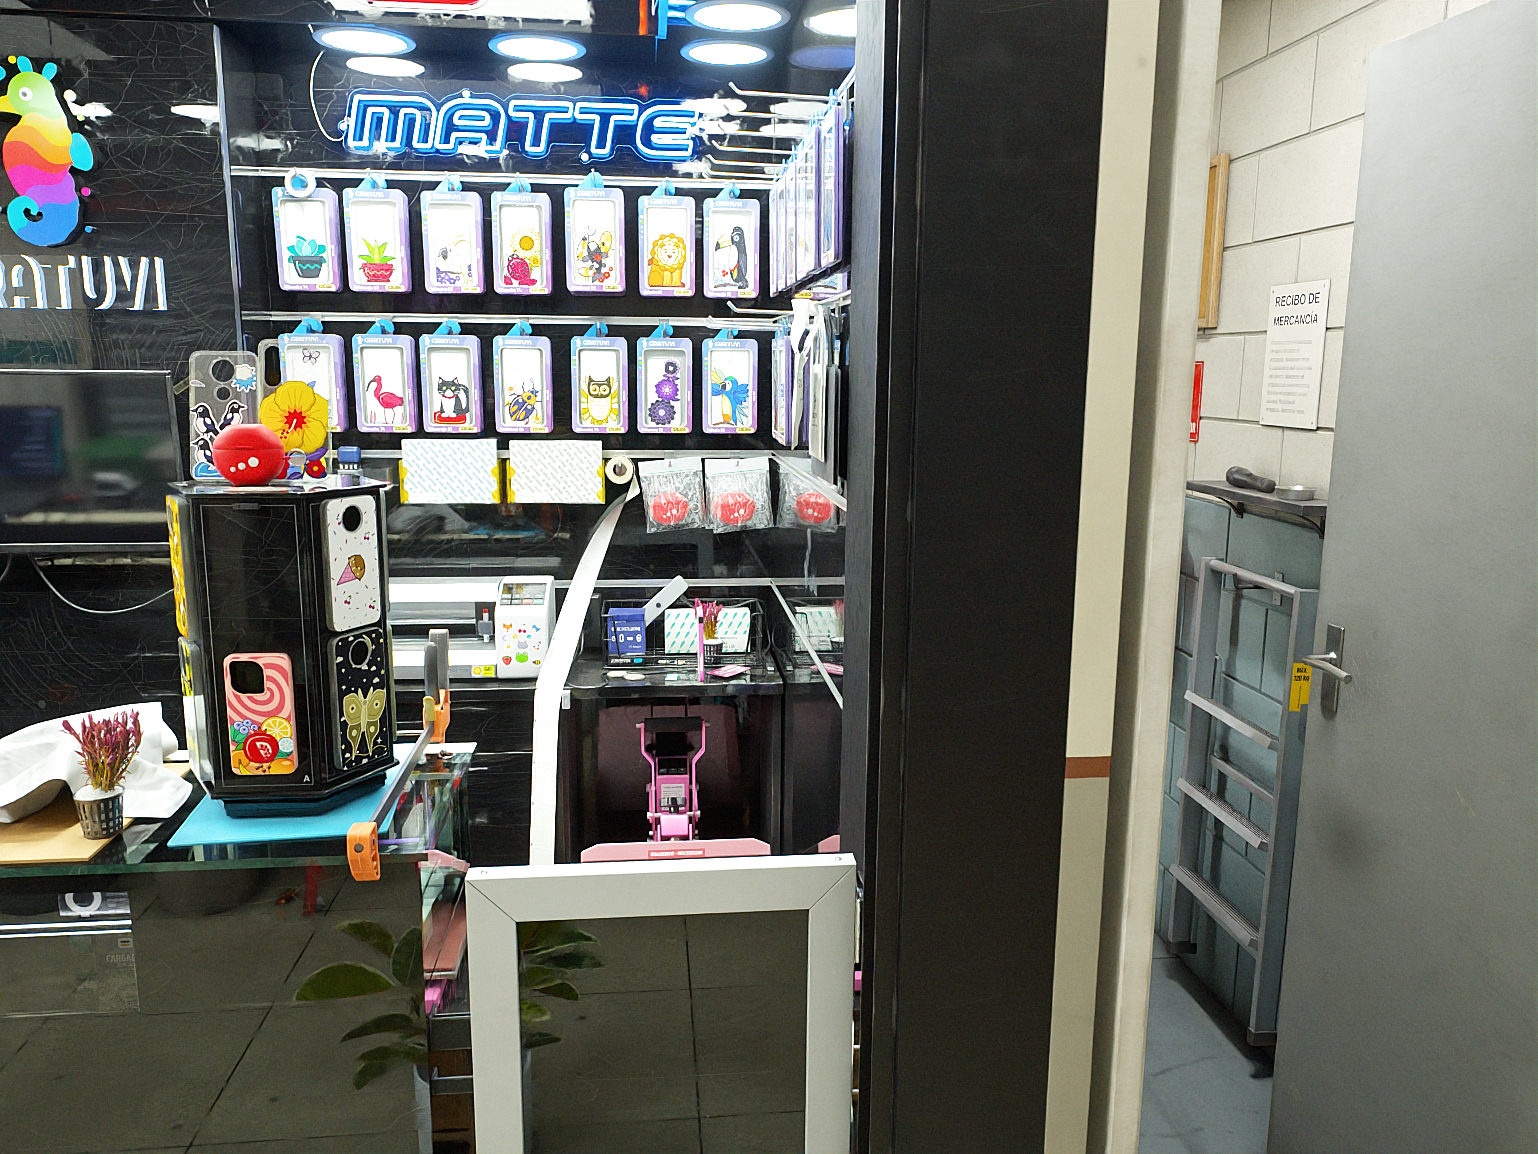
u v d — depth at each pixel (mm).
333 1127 1304
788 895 1299
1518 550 1625
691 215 2415
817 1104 1350
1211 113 1110
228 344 2227
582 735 2659
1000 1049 1245
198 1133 1287
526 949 1286
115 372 2120
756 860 1308
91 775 1265
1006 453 1127
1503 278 1644
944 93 1060
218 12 2123
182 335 2215
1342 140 2294
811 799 2018
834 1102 1352
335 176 2388
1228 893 2780
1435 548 1787
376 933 1269
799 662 2157
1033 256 1096
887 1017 1237
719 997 1322
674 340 2462
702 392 2518
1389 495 1890
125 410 2141
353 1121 1305
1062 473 1137
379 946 1272
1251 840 2465
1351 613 1991
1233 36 2712
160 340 2212
